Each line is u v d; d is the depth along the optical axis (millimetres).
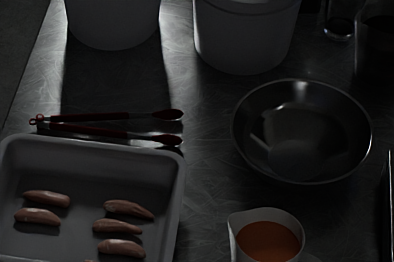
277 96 1733
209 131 1763
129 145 1750
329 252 1586
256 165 1680
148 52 1900
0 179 1650
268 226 1491
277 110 1743
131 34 1877
